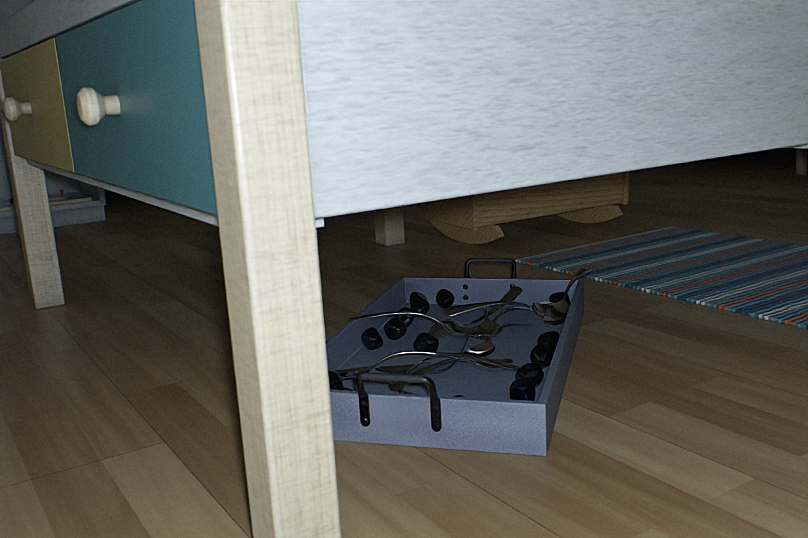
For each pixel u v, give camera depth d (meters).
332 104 0.526
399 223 1.814
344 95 0.529
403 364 1.012
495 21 0.584
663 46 0.681
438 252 1.715
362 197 0.549
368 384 0.952
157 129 0.643
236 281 0.530
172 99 0.597
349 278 1.531
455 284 1.263
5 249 2.060
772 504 0.665
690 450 0.766
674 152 0.710
